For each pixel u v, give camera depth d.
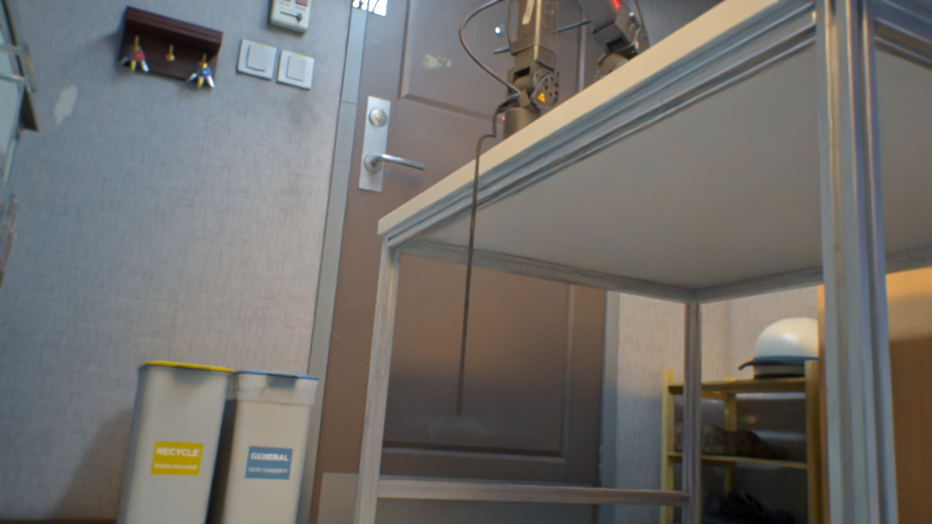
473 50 2.240
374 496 1.483
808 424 1.794
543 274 1.745
